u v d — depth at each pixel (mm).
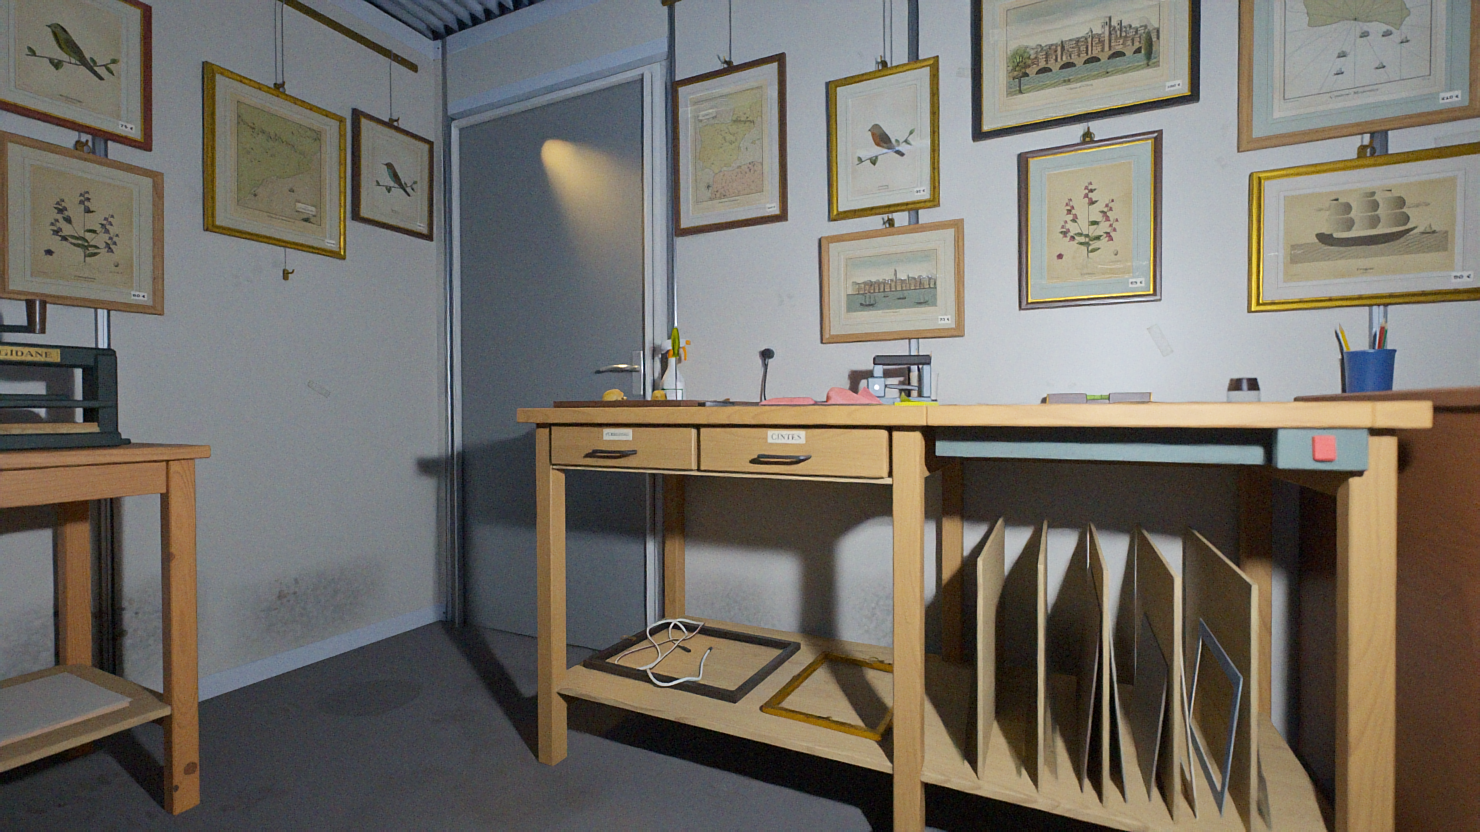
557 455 1492
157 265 1762
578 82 2299
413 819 1329
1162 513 1516
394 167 2398
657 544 2140
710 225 2003
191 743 1369
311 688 1963
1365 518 880
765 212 1926
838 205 1826
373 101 2353
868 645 1779
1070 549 1602
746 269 1984
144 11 1732
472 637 2401
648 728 1707
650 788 1435
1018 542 1654
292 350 2105
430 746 1619
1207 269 1472
